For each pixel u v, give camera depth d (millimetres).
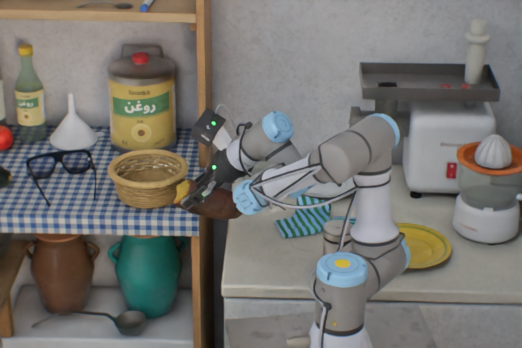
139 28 2675
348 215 1986
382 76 2633
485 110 2582
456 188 2616
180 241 2946
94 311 2902
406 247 2059
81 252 2818
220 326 3068
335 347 1970
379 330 2123
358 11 2644
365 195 1977
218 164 2175
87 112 2780
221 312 3047
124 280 2809
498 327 2326
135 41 2691
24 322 2855
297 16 2653
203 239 2549
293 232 2472
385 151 1945
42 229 2402
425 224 2531
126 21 2436
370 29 2664
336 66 2709
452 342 2346
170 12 2430
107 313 2807
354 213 2572
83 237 2832
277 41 2683
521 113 2756
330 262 1952
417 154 2580
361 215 1999
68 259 2795
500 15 2641
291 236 2466
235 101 2757
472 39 2544
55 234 2780
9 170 2570
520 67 2700
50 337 2798
